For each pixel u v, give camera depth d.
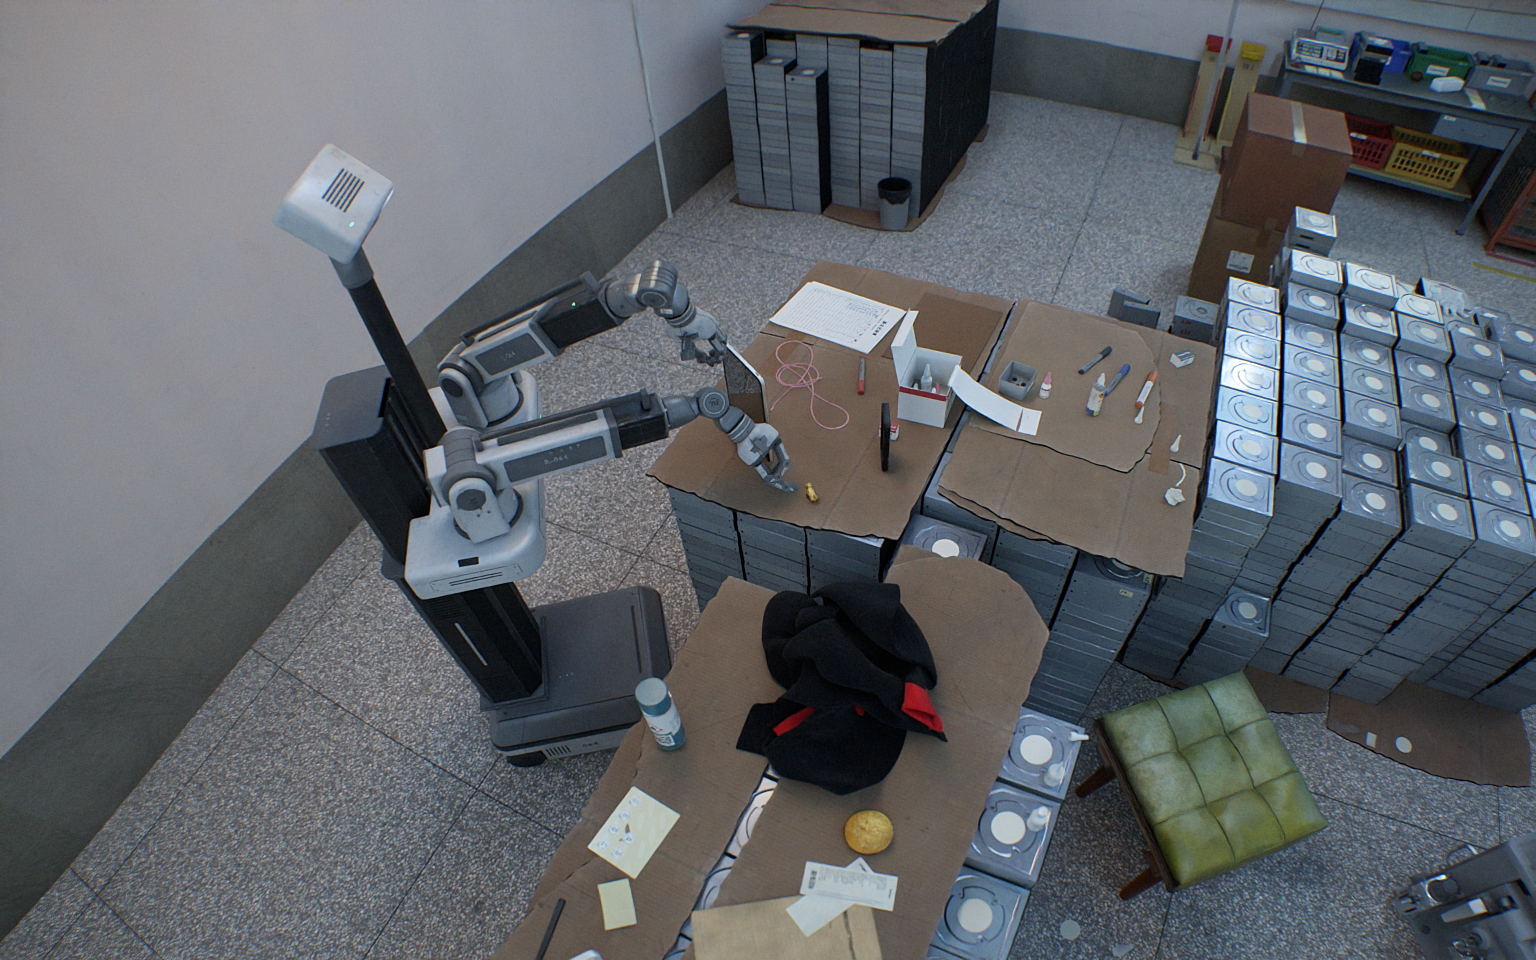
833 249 4.087
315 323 2.579
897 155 3.995
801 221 4.290
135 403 2.050
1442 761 2.154
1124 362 1.930
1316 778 2.180
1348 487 1.869
